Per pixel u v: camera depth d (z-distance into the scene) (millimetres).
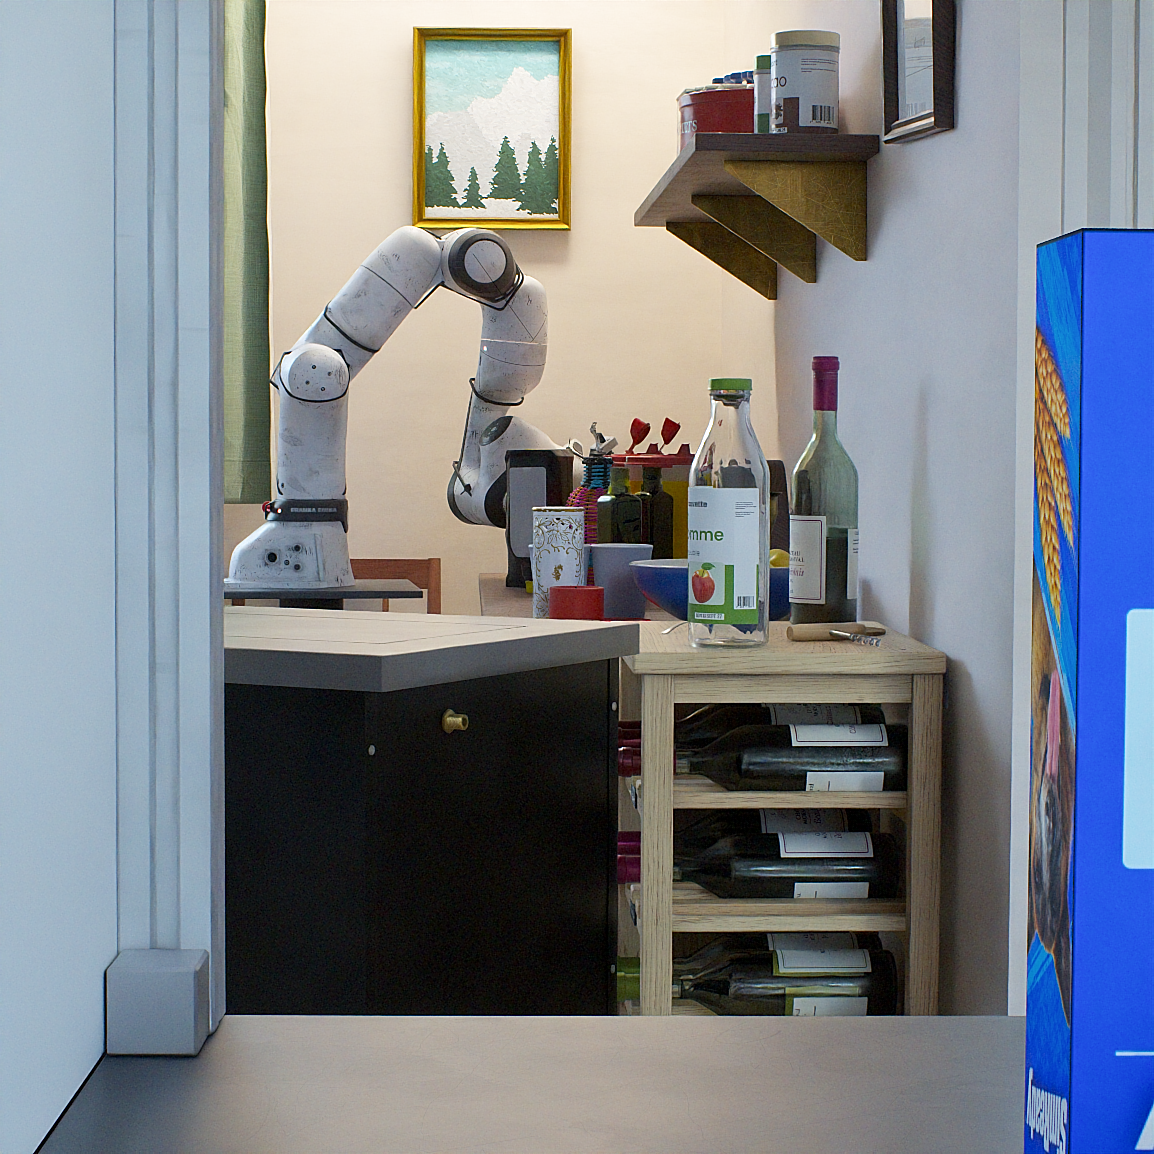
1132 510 822
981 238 2538
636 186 5091
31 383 902
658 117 5086
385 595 4193
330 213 5070
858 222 3258
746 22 4666
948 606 2709
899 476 3016
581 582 3375
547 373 5102
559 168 5063
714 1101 989
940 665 2641
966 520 2612
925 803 2659
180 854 1090
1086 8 2355
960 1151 920
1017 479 2380
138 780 1088
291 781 2224
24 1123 892
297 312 5077
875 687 2657
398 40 5058
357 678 2181
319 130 5061
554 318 5097
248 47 4954
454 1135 939
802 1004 2795
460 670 2276
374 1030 1105
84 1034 1013
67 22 967
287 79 5054
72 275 982
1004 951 2421
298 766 2220
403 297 4318
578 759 2507
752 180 3250
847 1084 1016
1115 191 2347
